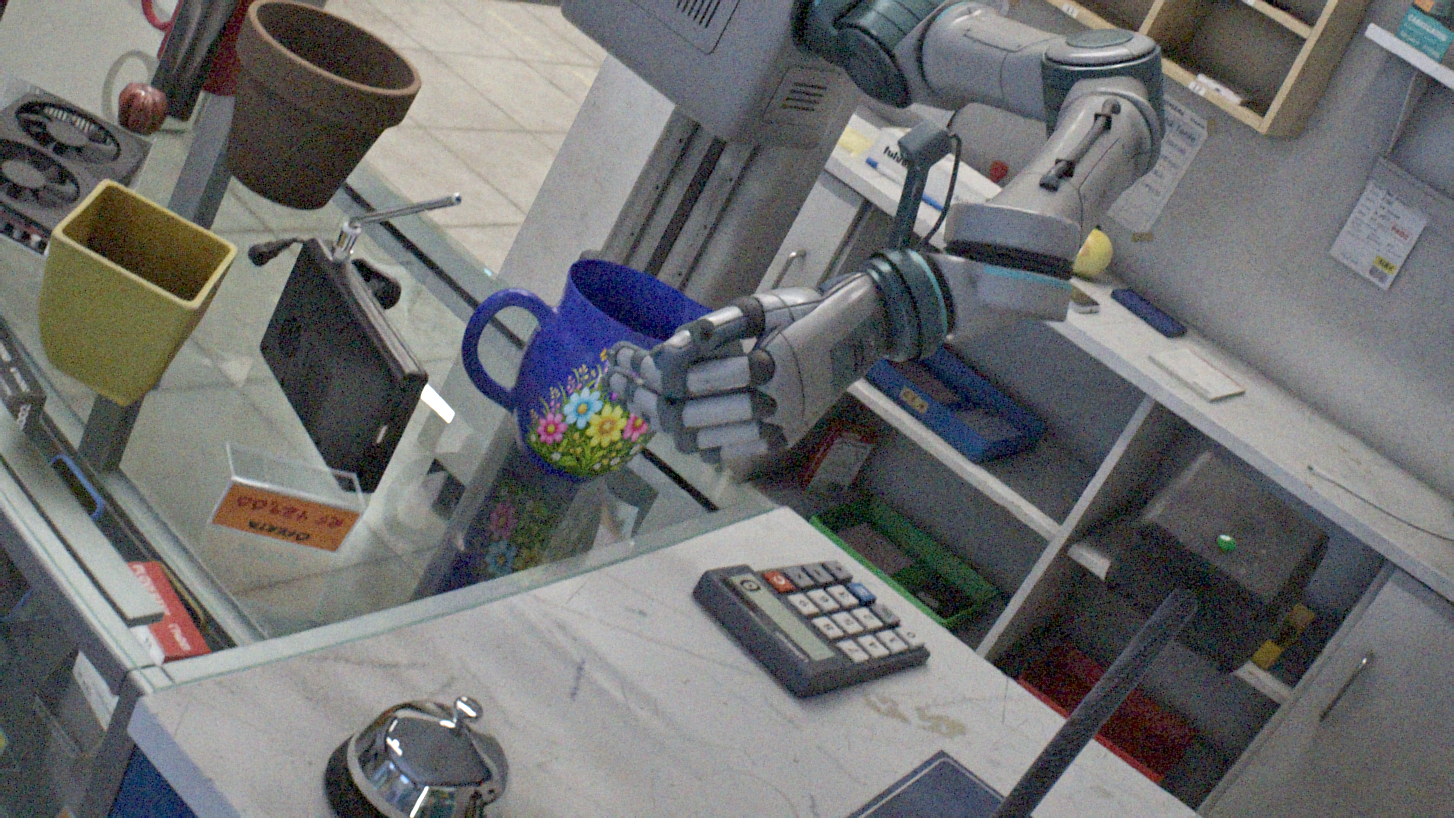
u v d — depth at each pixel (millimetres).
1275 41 2313
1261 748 1884
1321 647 2104
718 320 839
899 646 970
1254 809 1867
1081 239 995
